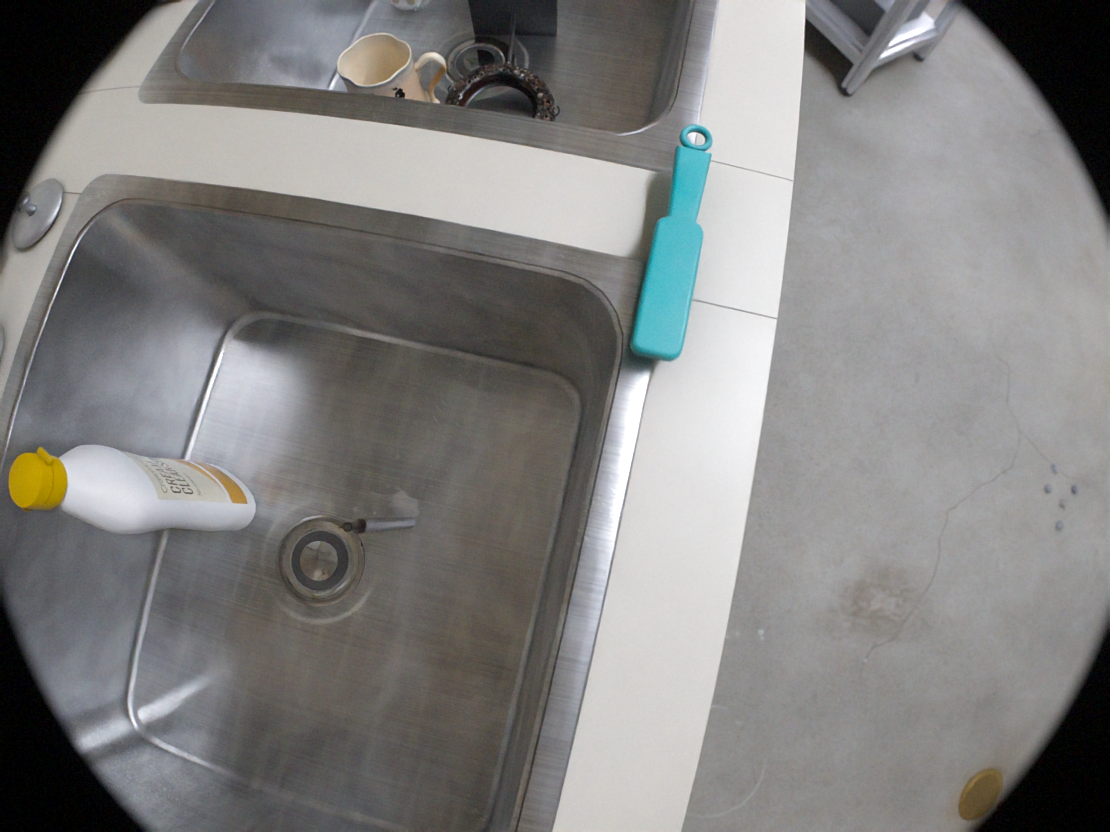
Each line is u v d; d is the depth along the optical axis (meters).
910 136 1.362
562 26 0.549
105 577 0.379
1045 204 1.337
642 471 0.278
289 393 0.467
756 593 1.131
